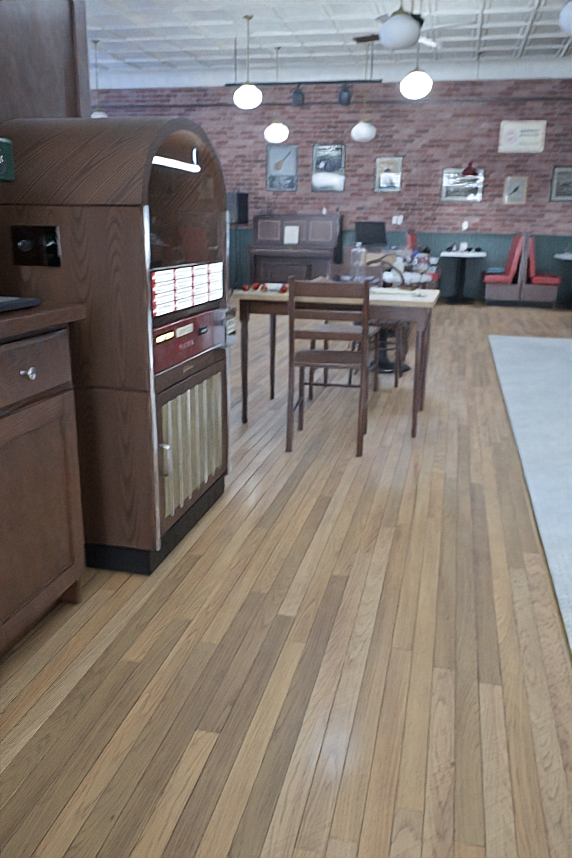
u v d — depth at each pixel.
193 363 2.479
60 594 1.936
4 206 2.071
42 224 2.059
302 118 11.621
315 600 2.168
